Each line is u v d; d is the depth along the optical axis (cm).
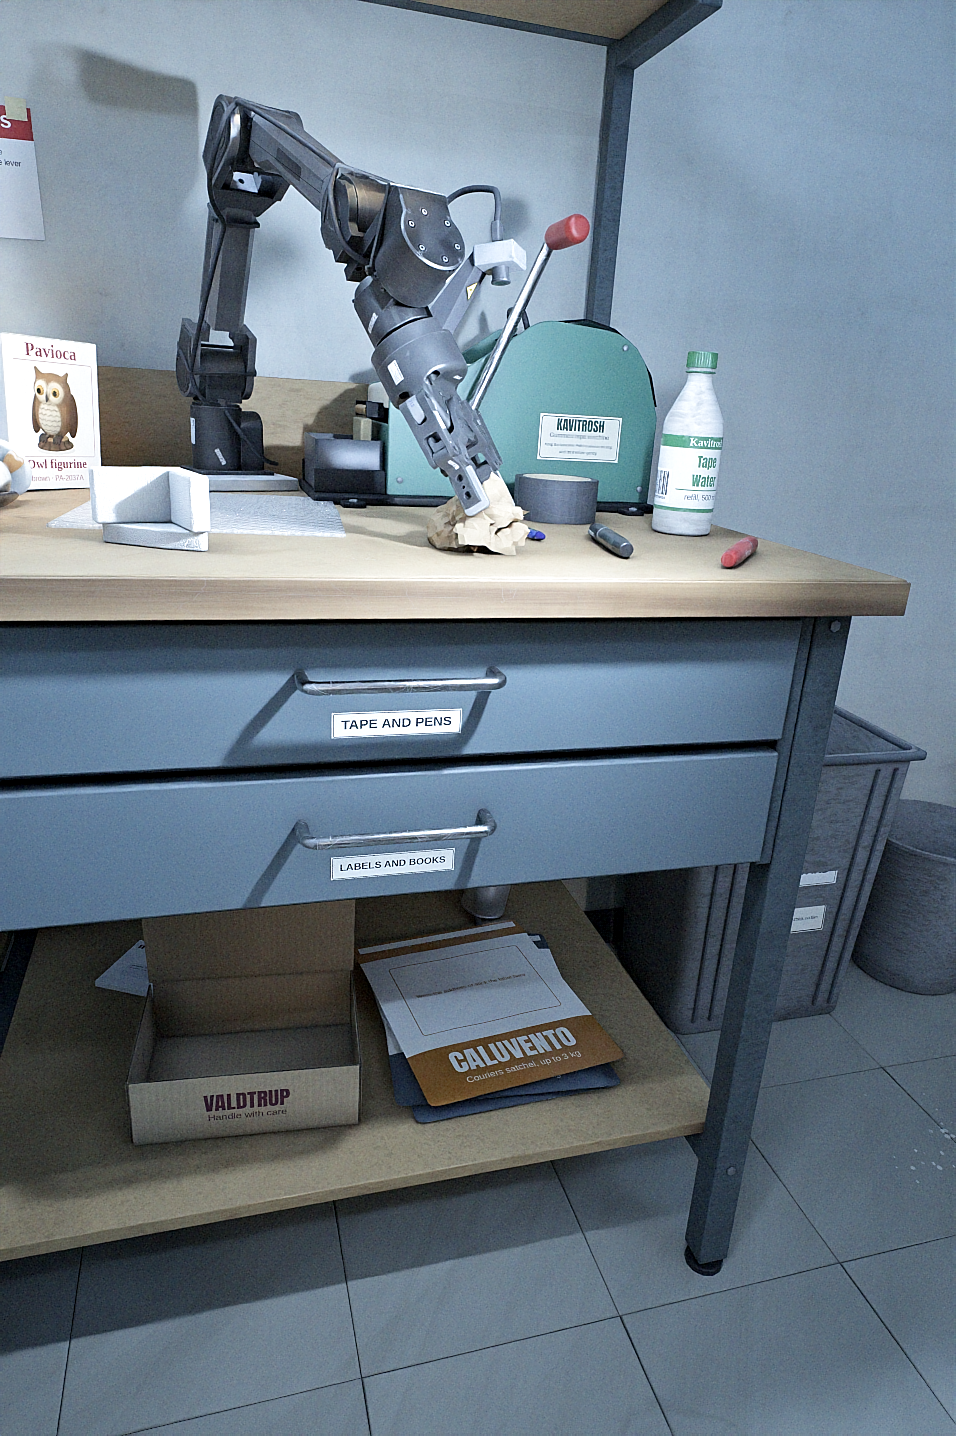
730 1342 106.8
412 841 76.9
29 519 85.1
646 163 138.2
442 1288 111.0
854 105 144.0
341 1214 120.1
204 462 118.9
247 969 118.6
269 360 132.9
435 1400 98.7
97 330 125.6
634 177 138.4
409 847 81.5
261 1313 106.7
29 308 122.6
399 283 76.2
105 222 121.8
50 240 120.7
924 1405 101.4
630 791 86.1
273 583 67.4
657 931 160.6
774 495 162.9
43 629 66.9
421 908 154.5
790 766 92.0
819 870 152.4
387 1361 102.3
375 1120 109.0
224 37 118.7
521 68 129.3
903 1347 107.6
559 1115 111.6
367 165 128.0
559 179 135.6
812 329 154.5
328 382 133.3
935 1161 135.1
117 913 75.9
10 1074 112.5
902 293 156.8
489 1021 123.3
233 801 75.4
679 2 109.7
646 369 116.5
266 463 134.6
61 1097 109.4
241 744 74.0
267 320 131.0
